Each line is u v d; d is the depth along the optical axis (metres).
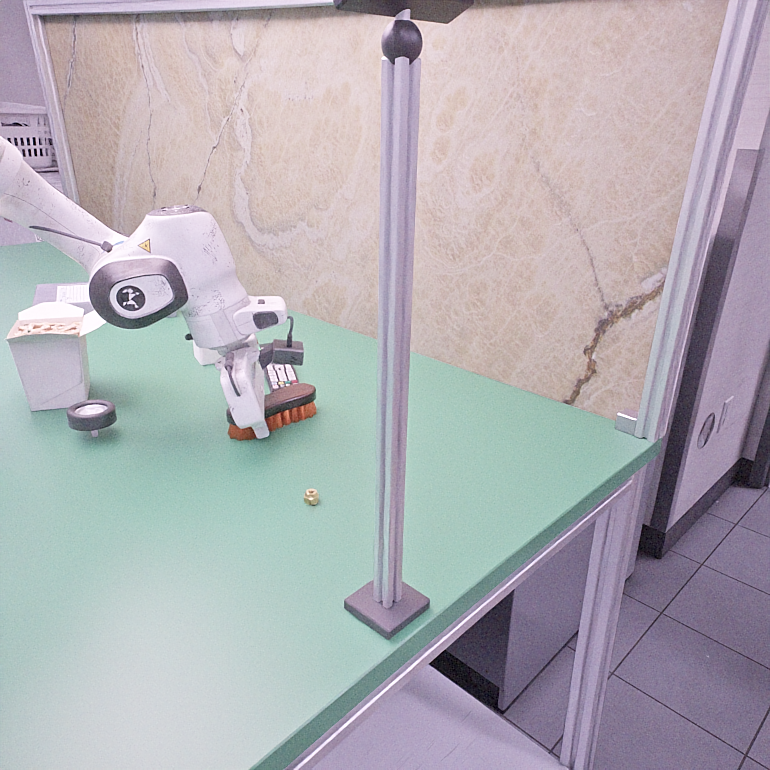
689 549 2.229
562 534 0.873
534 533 0.779
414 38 0.452
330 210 1.344
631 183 0.929
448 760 1.268
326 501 0.829
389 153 0.487
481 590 0.714
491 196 1.082
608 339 1.015
